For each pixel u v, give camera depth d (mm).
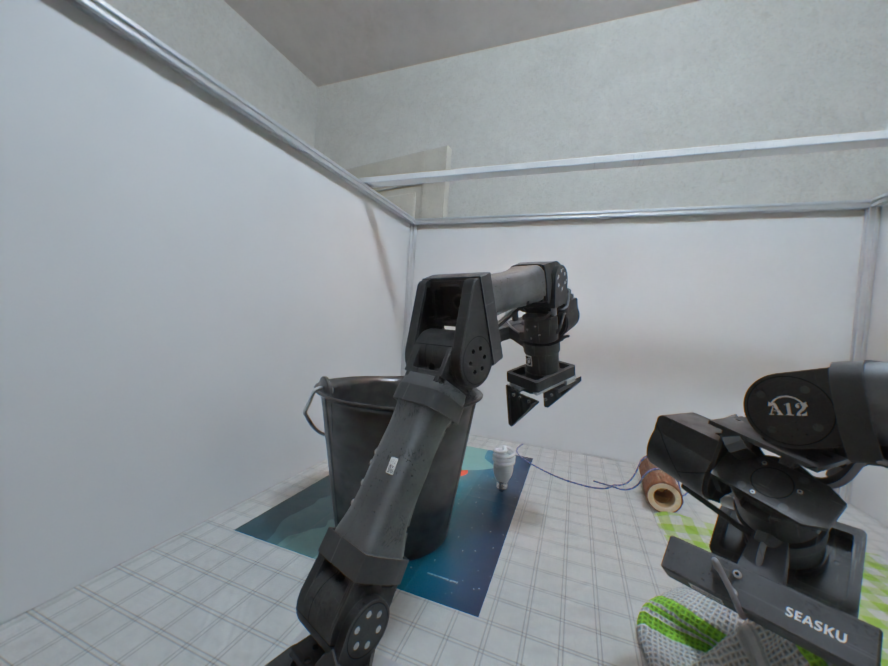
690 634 437
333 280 949
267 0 1493
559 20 1495
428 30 1591
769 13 1291
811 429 270
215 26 1484
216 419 663
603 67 1492
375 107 1897
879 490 834
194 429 626
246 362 715
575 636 461
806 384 274
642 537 698
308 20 1580
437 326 462
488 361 413
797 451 285
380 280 1171
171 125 556
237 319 689
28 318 427
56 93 435
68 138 448
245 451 728
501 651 433
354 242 1023
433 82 1774
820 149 688
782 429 285
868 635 232
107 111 482
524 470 988
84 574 495
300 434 874
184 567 537
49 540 459
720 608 425
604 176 1492
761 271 990
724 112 1341
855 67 1208
